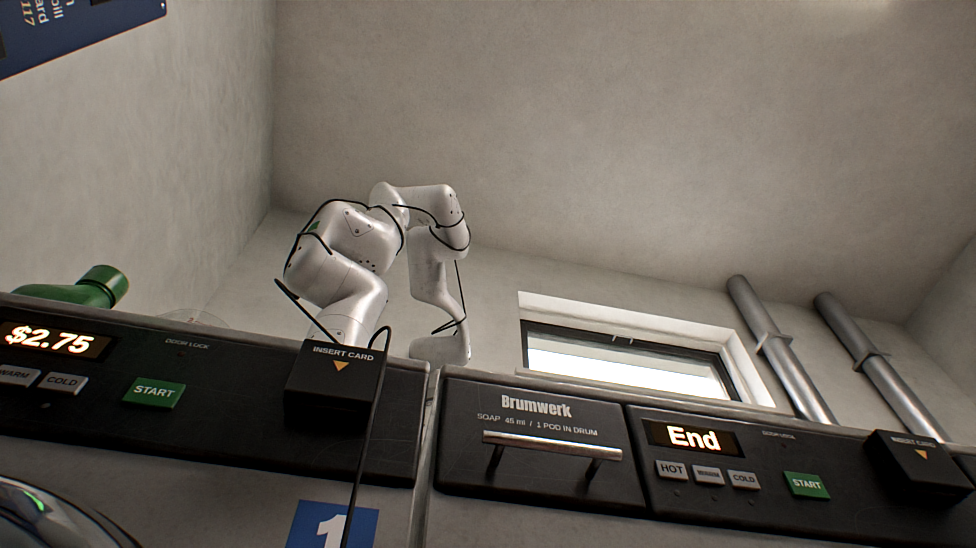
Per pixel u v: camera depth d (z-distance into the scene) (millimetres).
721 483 590
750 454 640
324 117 2210
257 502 471
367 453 528
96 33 715
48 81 932
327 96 2163
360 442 537
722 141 2280
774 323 2375
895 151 2307
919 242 2562
